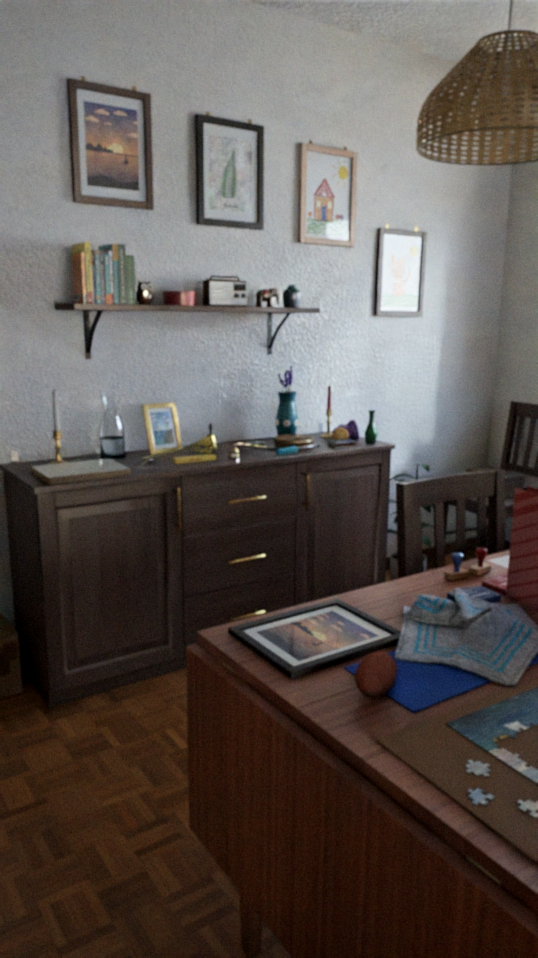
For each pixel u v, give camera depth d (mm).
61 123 2598
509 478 3687
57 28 2530
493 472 2177
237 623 1469
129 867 1818
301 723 1147
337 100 3229
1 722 2458
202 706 1391
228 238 3059
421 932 920
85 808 2034
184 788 2124
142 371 2958
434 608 1484
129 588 2604
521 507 1556
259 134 3021
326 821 1074
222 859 1397
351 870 1035
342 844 1046
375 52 3292
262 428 3346
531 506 1532
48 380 2750
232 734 1298
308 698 1183
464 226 3819
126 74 2692
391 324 3666
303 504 2956
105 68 2646
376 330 3618
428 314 3797
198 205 2933
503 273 4055
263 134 3032
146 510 2581
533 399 3988
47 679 2514
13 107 2500
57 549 2422
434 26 3135
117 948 1586
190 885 1763
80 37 2577
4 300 2606
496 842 862
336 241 3348
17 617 2789
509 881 818
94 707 2558
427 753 1030
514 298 4014
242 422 3278
